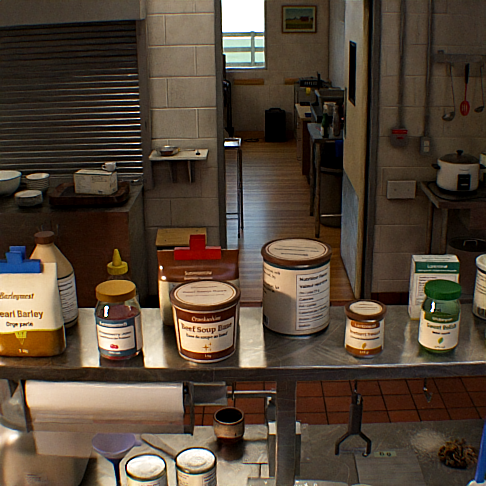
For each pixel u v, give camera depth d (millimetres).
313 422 3708
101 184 4344
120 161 4732
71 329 1433
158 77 4602
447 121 4678
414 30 4495
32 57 4543
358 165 4952
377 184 4816
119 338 1289
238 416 2061
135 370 1289
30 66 4557
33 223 4251
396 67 4571
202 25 4497
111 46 4524
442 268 1414
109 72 4568
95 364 1297
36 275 1295
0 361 1304
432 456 1935
